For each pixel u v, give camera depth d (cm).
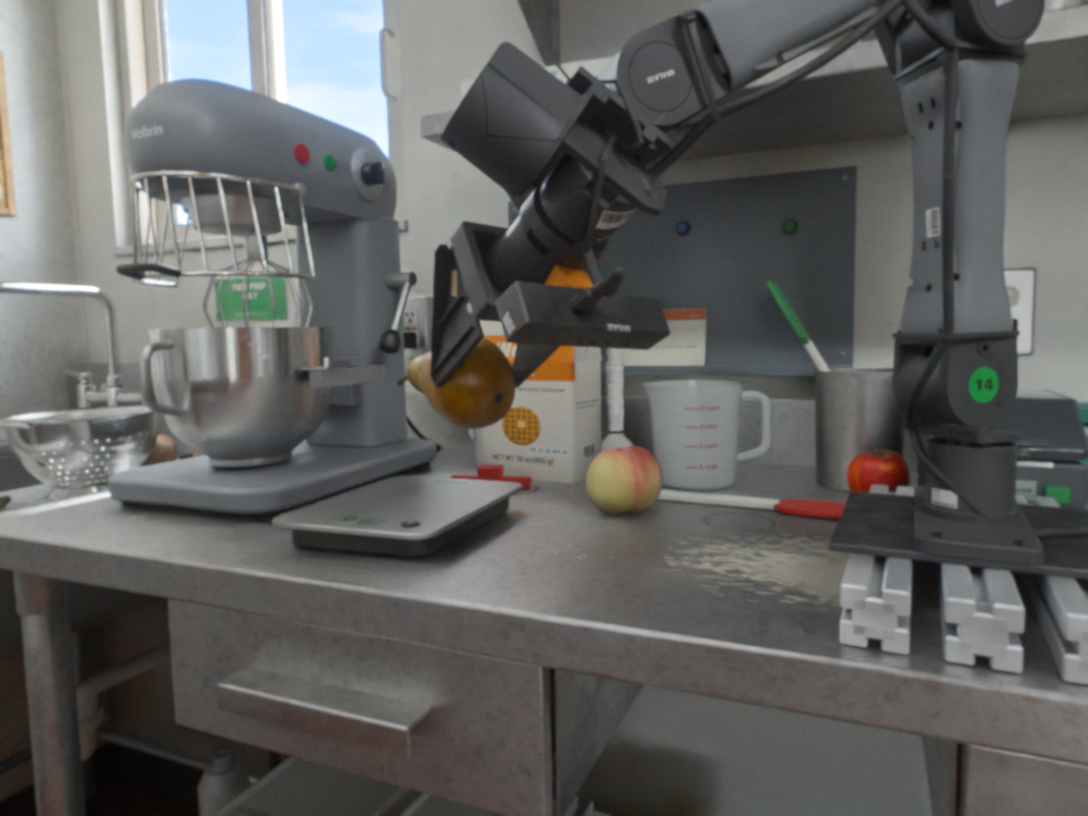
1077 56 71.7
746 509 81.3
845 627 45.6
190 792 170.2
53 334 166.3
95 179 165.4
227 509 79.4
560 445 97.1
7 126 155.4
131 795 174.9
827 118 90.9
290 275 83.7
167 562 67.0
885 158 100.9
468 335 51.4
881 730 107.7
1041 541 51.6
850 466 82.6
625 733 124.5
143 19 166.2
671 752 121.4
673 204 112.8
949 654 43.0
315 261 106.6
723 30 44.8
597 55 116.0
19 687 160.9
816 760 111.9
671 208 113.0
